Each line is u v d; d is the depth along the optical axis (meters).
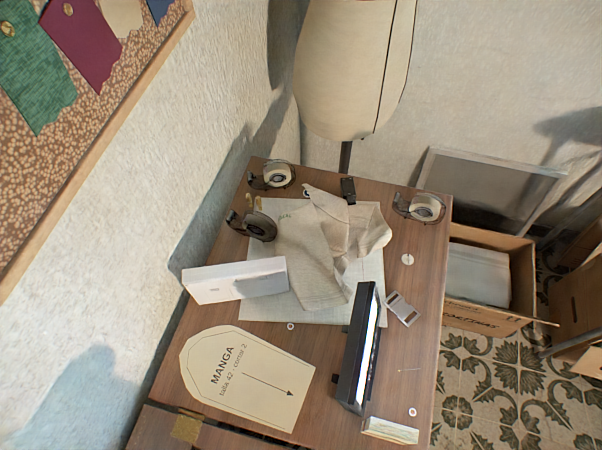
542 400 1.304
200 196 0.707
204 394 0.627
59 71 0.331
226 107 0.735
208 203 0.750
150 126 0.506
